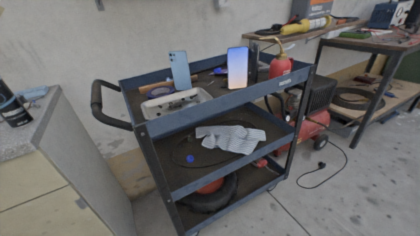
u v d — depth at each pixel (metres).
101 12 0.702
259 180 1.121
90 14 0.690
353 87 1.712
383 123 1.638
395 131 1.547
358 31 1.212
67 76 0.749
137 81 0.833
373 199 1.092
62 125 0.631
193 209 0.946
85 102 0.826
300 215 1.059
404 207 1.036
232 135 0.966
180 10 0.828
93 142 0.919
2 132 0.460
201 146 0.952
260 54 0.951
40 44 0.665
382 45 1.059
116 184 1.050
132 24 0.768
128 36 0.782
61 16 0.656
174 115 0.517
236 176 1.099
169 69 0.876
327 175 1.261
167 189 0.649
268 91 0.656
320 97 1.192
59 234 0.591
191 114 0.544
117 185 1.064
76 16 0.674
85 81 0.787
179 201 1.059
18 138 0.428
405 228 0.950
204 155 0.895
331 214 1.046
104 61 0.785
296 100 1.175
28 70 0.684
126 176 1.132
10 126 0.465
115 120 0.483
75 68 0.749
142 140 0.503
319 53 1.402
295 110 1.156
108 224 0.699
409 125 1.590
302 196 1.153
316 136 1.421
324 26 0.927
